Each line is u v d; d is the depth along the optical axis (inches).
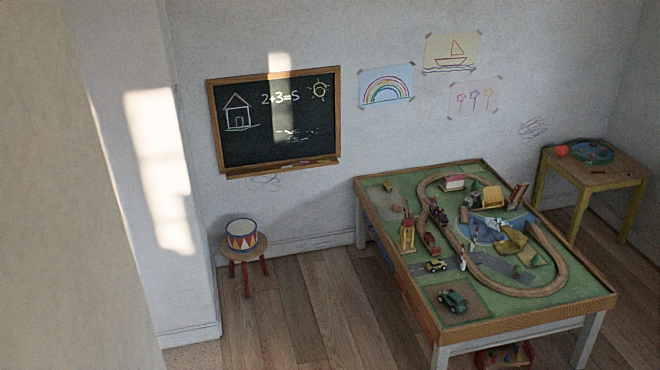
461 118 116.71
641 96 116.53
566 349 99.68
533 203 132.31
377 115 111.25
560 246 96.45
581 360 94.15
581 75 118.26
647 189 118.80
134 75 73.64
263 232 120.35
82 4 67.30
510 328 82.84
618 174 114.60
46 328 13.39
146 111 76.78
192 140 104.28
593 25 112.10
